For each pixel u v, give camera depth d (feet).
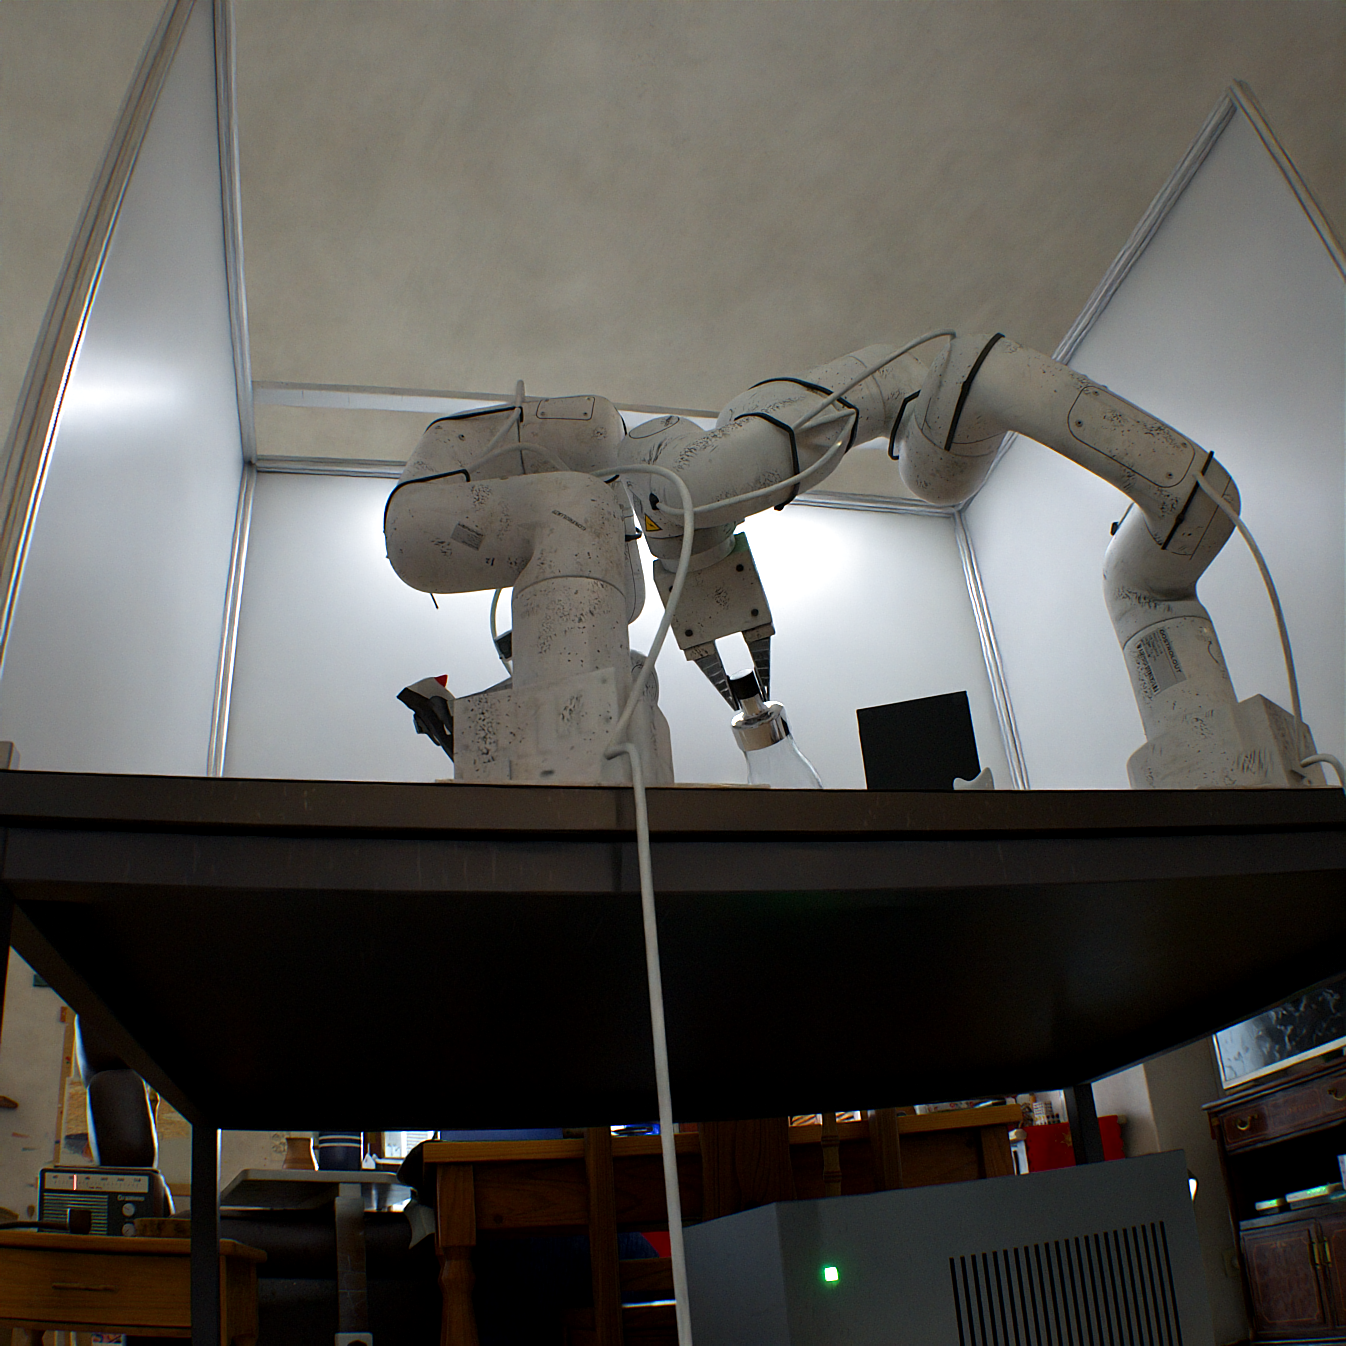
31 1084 15.570
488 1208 5.303
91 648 2.957
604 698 2.301
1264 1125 9.212
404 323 8.412
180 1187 11.534
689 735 5.831
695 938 2.748
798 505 6.687
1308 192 3.965
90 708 2.967
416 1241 6.389
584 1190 5.437
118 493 3.169
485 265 8.005
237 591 5.556
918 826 2.256
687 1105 4.838
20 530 2.107
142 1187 5.530
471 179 7.324
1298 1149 9.833
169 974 2.741
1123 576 3.130
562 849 2.106
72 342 2.344
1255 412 4.381
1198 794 2.452
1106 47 6.663
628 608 3.637
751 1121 5.514
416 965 2.778
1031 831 2.314
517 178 7.360
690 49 6.597
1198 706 2.887
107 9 5.794
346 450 9.598
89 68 6.117
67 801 1.893
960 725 3.600
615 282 8.273
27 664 2.384
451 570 2.741
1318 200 3.947
